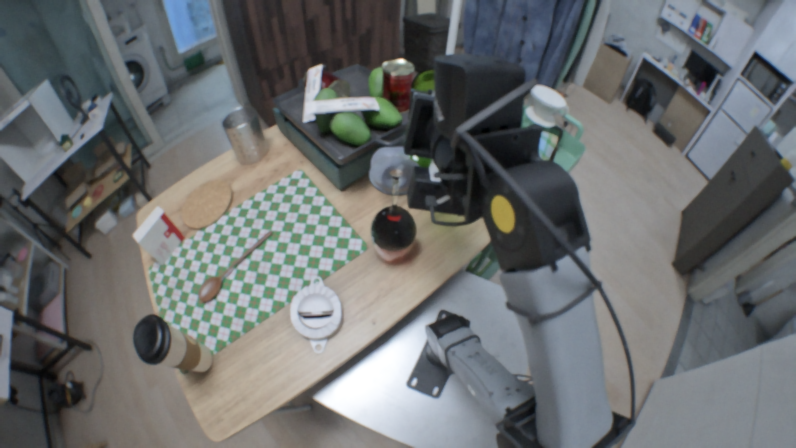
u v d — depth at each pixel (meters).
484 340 0.575
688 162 2.137
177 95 2.374
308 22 1.485
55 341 0.715
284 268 0.556
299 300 0.497
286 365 0.449
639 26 2.185
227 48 1.669
